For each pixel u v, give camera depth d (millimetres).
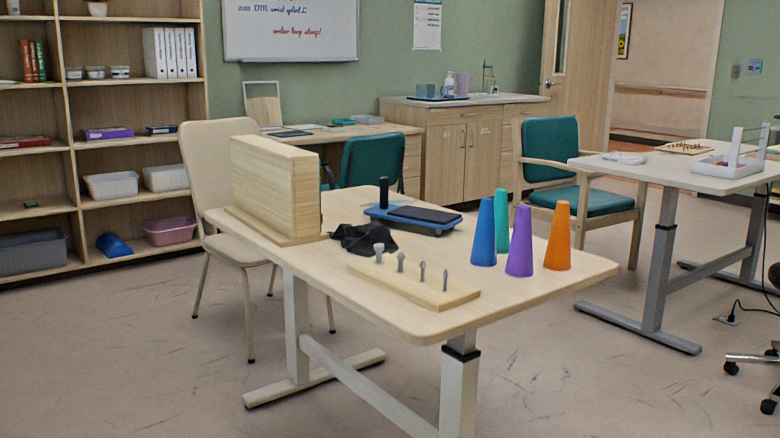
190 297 3211
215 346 2693
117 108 3657
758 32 4955
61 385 2348
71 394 2289
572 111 5871
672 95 8255
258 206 1933
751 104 5099
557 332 2874
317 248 1739
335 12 4427
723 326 2945
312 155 1723
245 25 4032
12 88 3015
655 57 8358
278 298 3220
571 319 3015
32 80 3143
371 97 4815
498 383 2429
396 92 4957
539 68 5976
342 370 2032
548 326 2936
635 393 2361
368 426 2141
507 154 5069
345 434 2093
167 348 2664
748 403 2288
